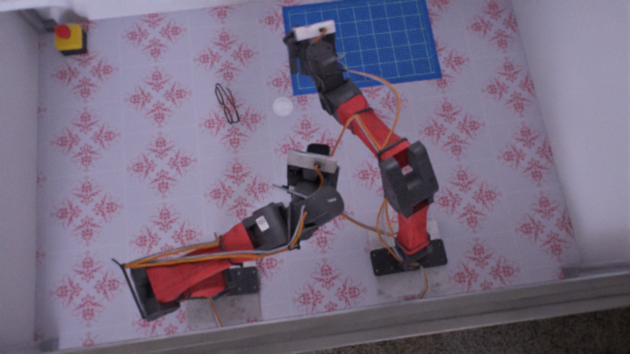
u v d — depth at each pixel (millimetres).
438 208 1282
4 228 1123
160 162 1306
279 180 1297
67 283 1223
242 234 770
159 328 1197
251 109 1349
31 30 1365
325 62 956
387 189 893
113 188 1287
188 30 1410
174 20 1418
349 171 1306
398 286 1214
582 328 2004
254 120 1340
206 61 1385
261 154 1315
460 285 1231
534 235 1266
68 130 1327
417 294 1224
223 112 1346
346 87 990
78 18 1400
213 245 761
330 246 1253
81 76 1369
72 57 1384
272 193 1288
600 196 1140
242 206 1278
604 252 1153
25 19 1328
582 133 1178
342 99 979
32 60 1348
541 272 1242
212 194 1285
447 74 1383
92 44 1395
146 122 1336
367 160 1314
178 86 1364
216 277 1030
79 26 1357
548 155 1323
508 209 1283
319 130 1335
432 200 923
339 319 420
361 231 1264
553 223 1275
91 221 1263
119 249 1246
